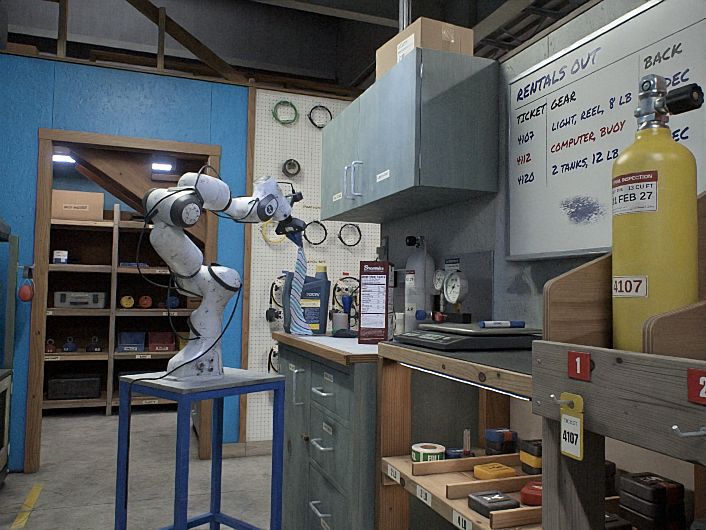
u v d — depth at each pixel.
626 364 0.733
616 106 1.406
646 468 1.291
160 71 3.787
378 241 4.278
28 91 3.541
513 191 1.783
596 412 0.778
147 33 5.942
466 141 1.846
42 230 3.519
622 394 0.737
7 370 3.199
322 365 1.980
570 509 0.877
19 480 3.313
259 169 4.003
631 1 1.390
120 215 5.553
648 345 0.727
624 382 0.735
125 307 5.216
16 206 3.493
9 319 3.273
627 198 0.843
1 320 3.442
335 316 2.521
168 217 1.864
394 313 2.524
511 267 1.800
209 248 3.846
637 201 0.831
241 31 6.257
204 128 3.885
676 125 1.245
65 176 5.483
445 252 2.191
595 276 0.936
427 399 1.762
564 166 1.571
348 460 1.713
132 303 5.211
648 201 0.822
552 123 1.624
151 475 3.445
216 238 3.864
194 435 4.413
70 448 3.993
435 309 2.249
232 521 2.257
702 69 1.192
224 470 3.567
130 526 2.700
